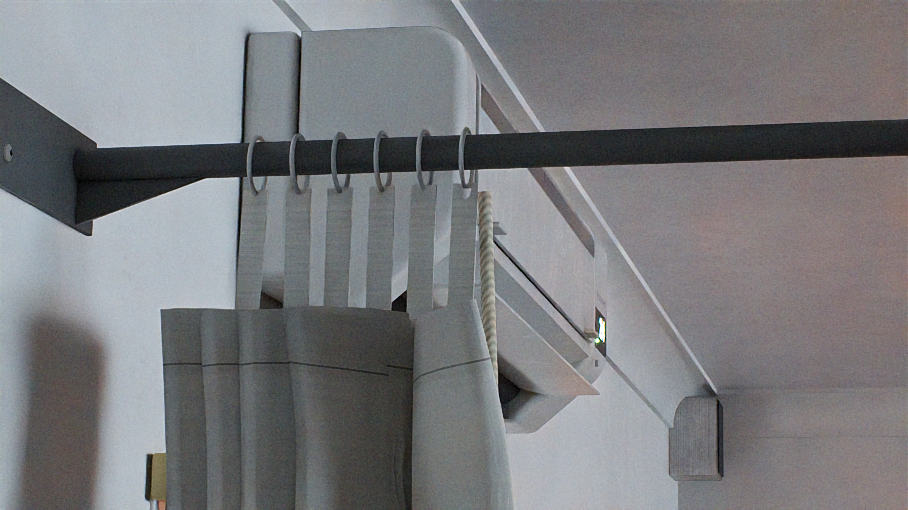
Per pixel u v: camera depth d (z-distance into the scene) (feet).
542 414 8.844
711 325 14.477
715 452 16.999
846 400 17.364
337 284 4.923
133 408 5.483
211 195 6.132
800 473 17.497
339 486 4.644
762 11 7.895
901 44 8.257
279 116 6.394
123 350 5.424
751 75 8.702
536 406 8.674
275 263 6.305
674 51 8.400
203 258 6.050
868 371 16.338
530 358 7.686
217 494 4.678
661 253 12.185
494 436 4.529
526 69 8.677
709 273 12.727
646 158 4.818
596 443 13.296
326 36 6.417
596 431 13.308
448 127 6.279
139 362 5.533
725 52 8.401
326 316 4.760
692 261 12.390
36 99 4.923
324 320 4.755
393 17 7.734
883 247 11.915
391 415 4.787
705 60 8.510
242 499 4.677
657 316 13.950
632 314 13.709
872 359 15.769
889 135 4.698
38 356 4.899
